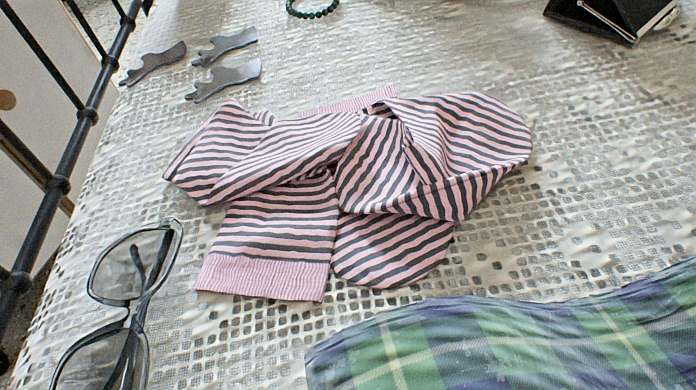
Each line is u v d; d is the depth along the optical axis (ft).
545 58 1.324
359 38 1.574
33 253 1.610
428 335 0.598
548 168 1.055
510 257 0.920
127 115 1.525
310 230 1.010
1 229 2.751
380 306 0.918
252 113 1.355
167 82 1.567
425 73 1.365
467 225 1.016
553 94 1.214
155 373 0.897
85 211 1.322
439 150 1.032
